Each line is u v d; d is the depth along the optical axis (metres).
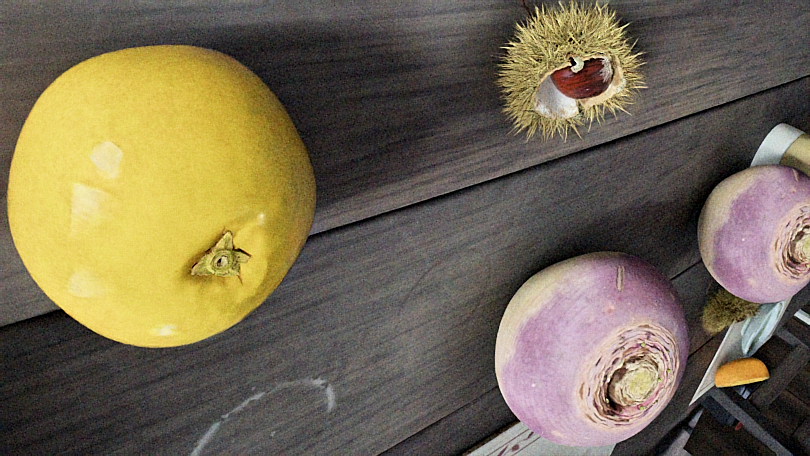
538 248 0.398
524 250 0.388
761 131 0.587
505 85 0.290
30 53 0.171
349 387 0.331
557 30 0.277
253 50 0.216
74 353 0.217
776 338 3.976
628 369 0.341
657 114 0.429
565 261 0.379
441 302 0.353
